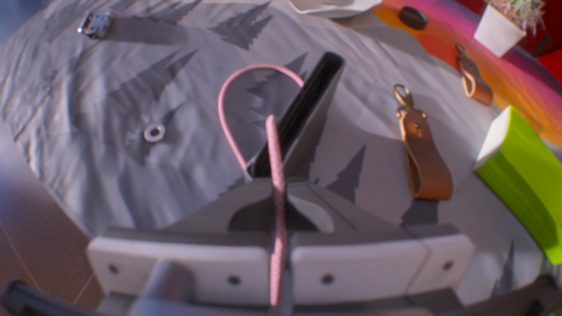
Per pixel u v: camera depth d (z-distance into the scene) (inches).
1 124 40.65
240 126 9.44
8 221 31.85
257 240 2.17
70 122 8.62
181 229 2.95
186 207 7.80
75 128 8.53
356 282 2.03
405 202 8.81
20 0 72.31
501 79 14.18
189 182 8.19
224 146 8.98
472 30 17.03
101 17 11.32
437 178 8.40
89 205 7.29
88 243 34.12
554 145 12.16
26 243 31.24
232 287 2.01
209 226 3.06
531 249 8.41
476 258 8.04
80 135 8.42
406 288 2.10
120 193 7.66
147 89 9.79
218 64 10.86
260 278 1.98
